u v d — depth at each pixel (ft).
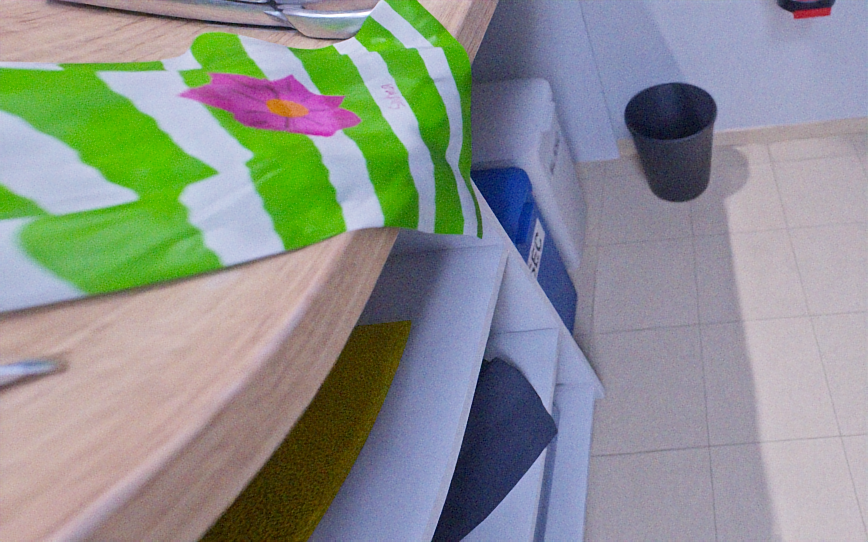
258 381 0.805
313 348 0.878
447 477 1.498
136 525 0.738
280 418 0.836
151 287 0.916
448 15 1.557
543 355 2.607
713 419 3.556
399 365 1.717
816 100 5.104
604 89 4.825
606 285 4.377
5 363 0.834
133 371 0.822
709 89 4.900
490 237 2.007
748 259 4.455
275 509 1.461
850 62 4.757
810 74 4.838
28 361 0.841
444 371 1.689
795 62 4.715
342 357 1.685
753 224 4.724
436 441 1.540
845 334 3.917
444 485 1.483
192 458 0.759
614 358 3.916
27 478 0.754
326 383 1.658
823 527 3.095
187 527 0.773
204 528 0.787
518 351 2.633
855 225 4.631
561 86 4.685
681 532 3.124
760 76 4.817
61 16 1.438
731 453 3.401
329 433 1.558
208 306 0.882
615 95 4.890
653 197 5.058
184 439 0.753
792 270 4.345
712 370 3.794
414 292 1.915
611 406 3.669
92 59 1.339
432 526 1.433
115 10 1.481
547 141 3.666
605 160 5.488
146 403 0.788
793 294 4.185
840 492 3.208
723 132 5.339
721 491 3.255
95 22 1.437
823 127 5.380
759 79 4.844
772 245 4.541
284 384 0.837
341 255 0.945
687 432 3.511
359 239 0.992
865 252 4.421
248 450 0.806
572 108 4.901
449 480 1.508
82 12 1.459
